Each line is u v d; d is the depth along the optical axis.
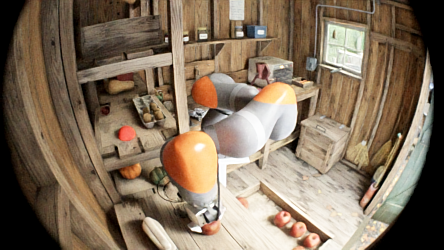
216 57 1.983
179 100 0.668
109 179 0.614
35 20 0.289
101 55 0.567
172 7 0.544
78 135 0.509
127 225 0.540
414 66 1.100
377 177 1.358
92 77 0.492
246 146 0.536
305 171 2.084
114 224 0.683
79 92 0.478
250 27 1.957
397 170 1.002
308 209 1.568
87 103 1.047
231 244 0.501
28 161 0.185
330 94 2.203
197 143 0.426
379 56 1.489
